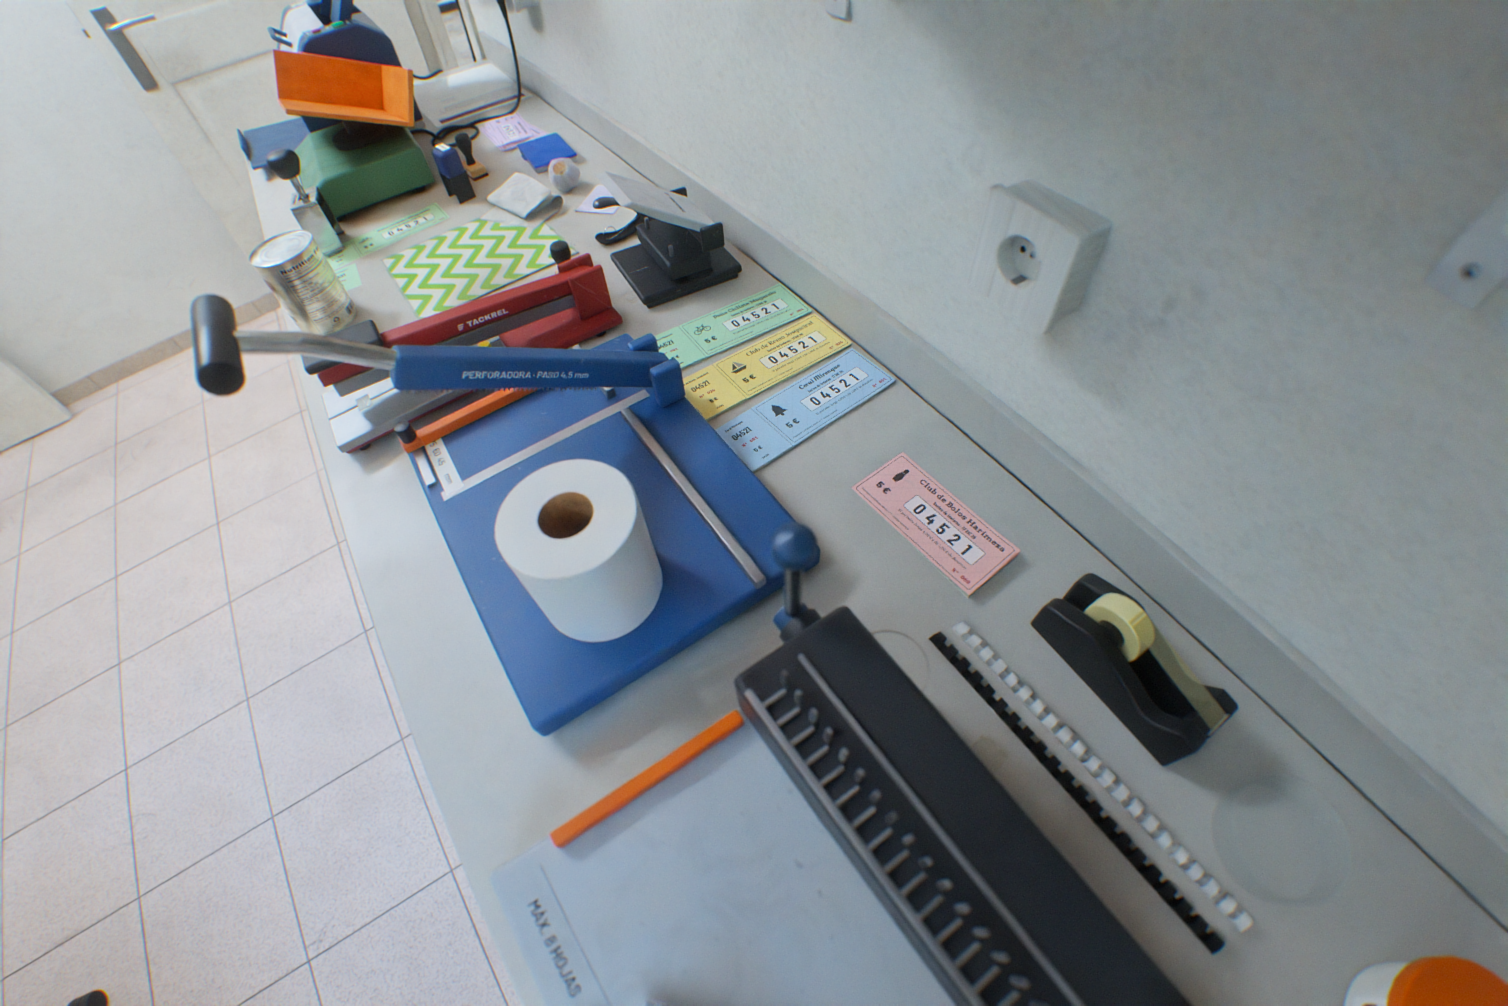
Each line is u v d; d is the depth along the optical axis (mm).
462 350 474
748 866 372
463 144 947
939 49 435
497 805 440
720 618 495
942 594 531
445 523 544
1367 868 393
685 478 550
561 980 337
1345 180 278
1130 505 509
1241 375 376
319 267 707
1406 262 273
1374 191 270
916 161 515
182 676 1435
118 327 2009
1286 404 360
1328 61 259
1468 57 218
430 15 1935
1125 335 435
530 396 632
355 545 573
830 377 679
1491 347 259
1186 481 452
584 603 423
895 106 500
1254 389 373
